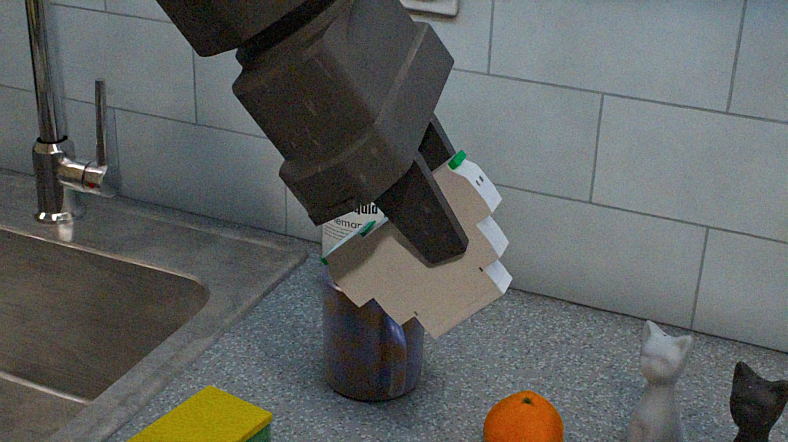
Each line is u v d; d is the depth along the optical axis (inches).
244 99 17.83
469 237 19.90
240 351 35.99
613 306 38.67
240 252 41.98
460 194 19.65
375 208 37.34
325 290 32.87
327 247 38.77
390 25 18.97
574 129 36.74
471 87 37.72
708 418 33.32
